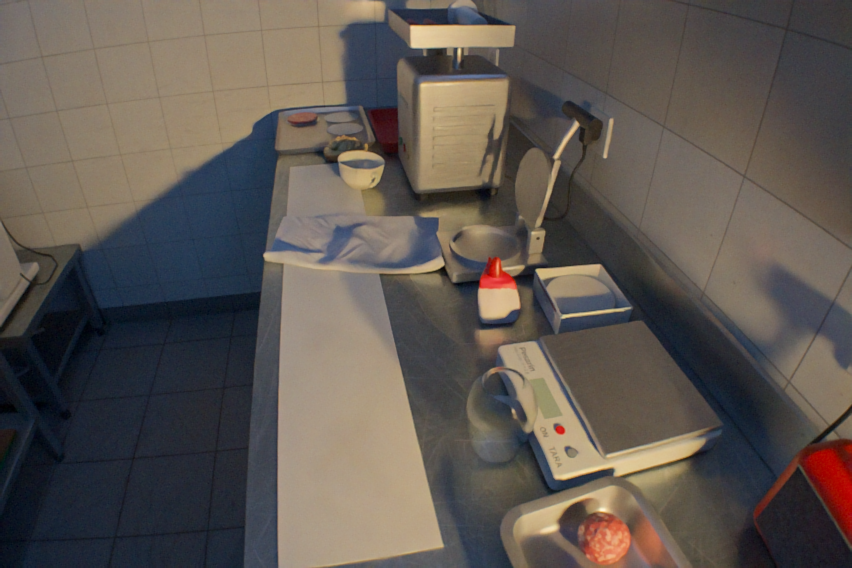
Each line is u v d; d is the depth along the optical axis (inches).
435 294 35.67
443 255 38.01
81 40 59.14
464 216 45.25
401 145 50.38
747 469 23.32
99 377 73.61
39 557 48.63
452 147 44.56
